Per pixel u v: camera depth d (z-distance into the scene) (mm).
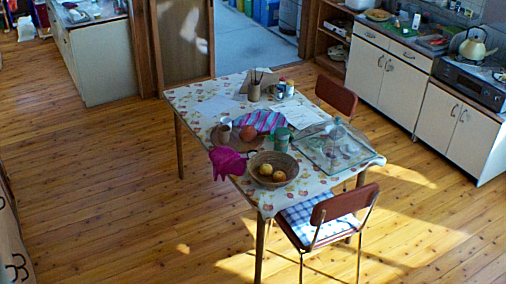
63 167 3258
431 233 2772
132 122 3767
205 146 2340
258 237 2183
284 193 2039
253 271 2530
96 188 3079
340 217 2016
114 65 3872
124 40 3791
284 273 2520
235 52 4940
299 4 4848
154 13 3590
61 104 3999
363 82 3914
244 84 2882
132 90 4103
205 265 2559
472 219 2870
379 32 3548
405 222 2854
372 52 3696
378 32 3559
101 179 3158
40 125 3713
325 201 1875
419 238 2738
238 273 2516
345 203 1945
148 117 3833
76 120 3782
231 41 5191
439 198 3042
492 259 2583
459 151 3173
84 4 3922
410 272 2520
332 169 2197
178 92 2787
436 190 3111
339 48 4560
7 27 5513
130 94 4116
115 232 2748
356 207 2021
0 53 4773
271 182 2108
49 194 3013
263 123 2454
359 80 3954
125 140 3553
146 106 3981
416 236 2752
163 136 3606
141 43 3762
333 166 2152
